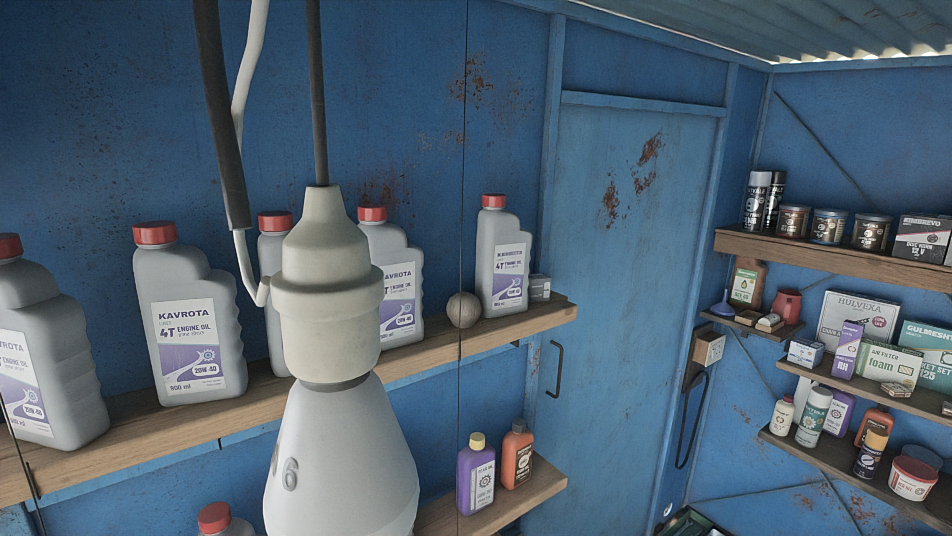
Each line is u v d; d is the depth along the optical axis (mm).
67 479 524
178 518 771
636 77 1210
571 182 1172
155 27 594
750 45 1434
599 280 1351
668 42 1223
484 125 953
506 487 1132
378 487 160
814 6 980
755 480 1928
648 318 1581
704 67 1393
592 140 1181
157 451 578
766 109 1684
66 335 508
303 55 712
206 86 159
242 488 828
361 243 148
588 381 1451
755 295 1736
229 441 772
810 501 1765
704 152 1535
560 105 1082
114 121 593
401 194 877
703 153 1533
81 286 614
